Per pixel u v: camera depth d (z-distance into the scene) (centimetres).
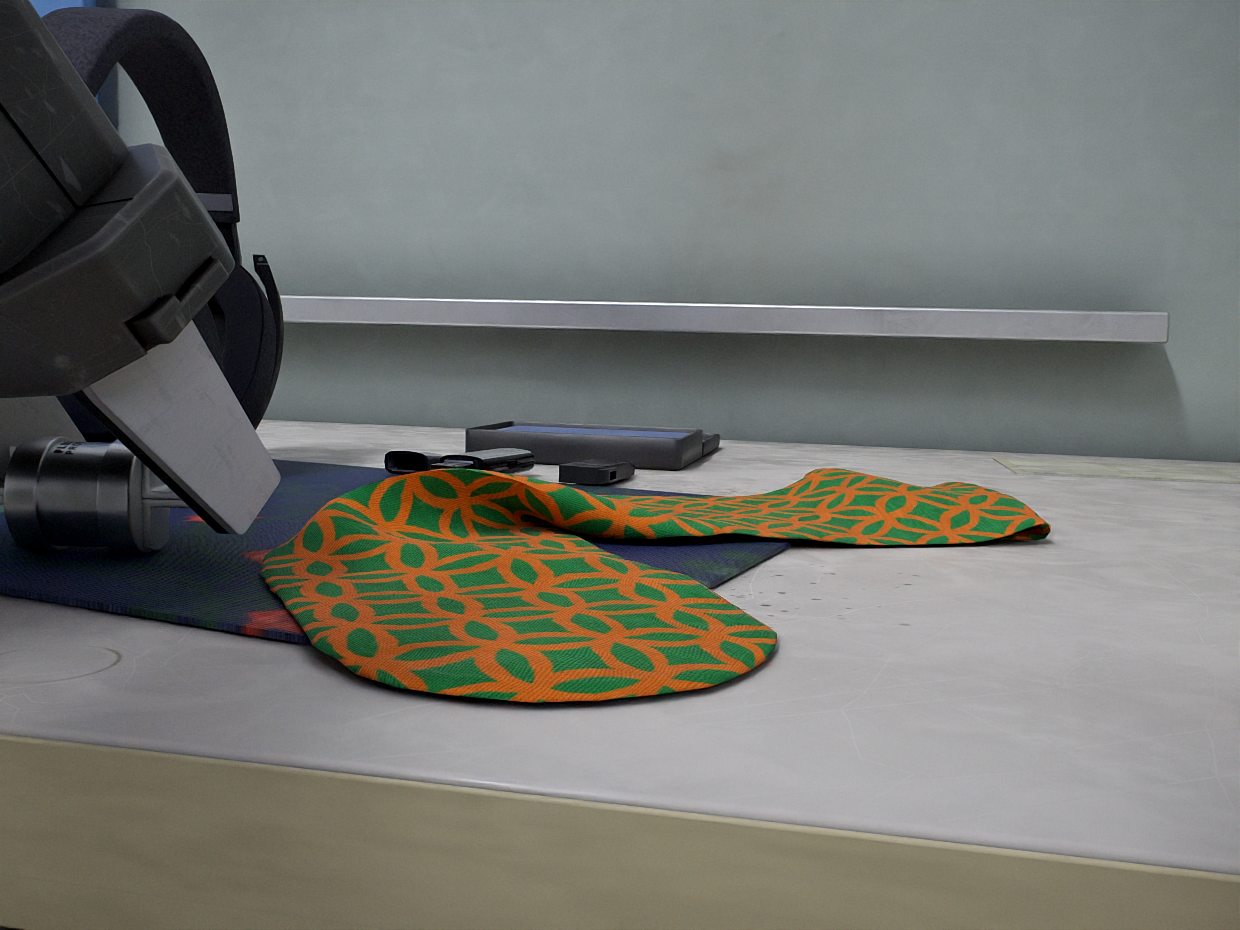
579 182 75.1
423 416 79.1
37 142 21.1
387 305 74.4
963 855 13.3
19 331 20.6
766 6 71.4
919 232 70.8
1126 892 12.9
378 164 77.9
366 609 22.0
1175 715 18.2
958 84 69.5
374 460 54.4
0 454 28.0
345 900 15.1
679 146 73.4
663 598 23.8
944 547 33.8
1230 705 18.8
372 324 77.2
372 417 79.9
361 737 16.1
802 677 19.7
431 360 78.5
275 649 20.6
